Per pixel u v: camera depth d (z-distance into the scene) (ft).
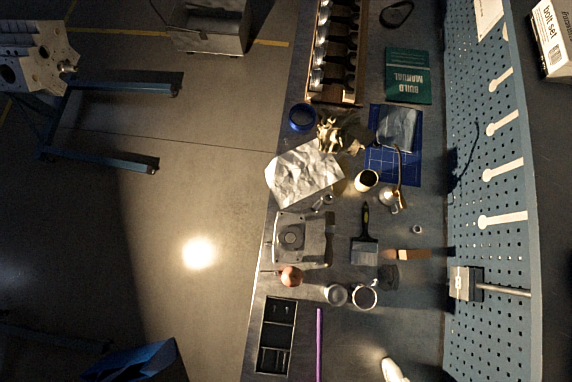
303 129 3.772
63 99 6.847
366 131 3.791
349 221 3.481
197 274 6.127
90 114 7.230
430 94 3.902
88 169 6.813
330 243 3.361
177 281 6.089
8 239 6.349
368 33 4.243
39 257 6.233
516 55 1.611
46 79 4.168
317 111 3.855
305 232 3.287
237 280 6.087
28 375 5.525
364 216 3.429
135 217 6.479
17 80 3.831
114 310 5.923
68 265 6.185
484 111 2.917
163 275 6.124
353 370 3.029
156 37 7.870
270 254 3.386
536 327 1.221
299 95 3.960
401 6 4.391
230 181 6.689
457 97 3.529
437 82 4.001
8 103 7.382
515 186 2.333
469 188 3.032
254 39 7.784
